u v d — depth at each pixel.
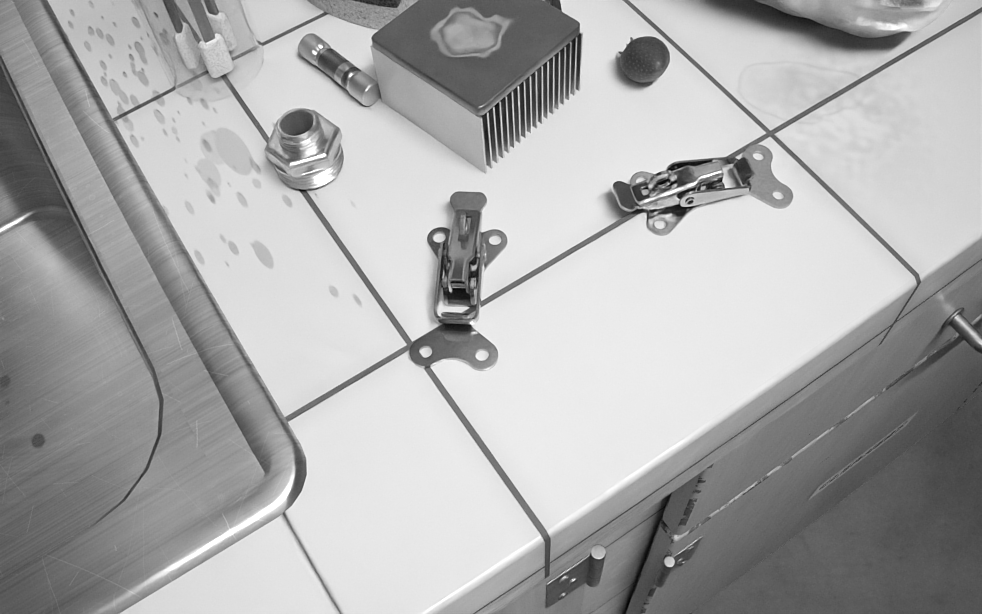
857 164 0.436
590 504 0.364
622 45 0.480
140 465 0.584
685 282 0.409
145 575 0.353
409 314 0.408
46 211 0.685
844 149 0.440
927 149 0.438
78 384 0.614
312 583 0.353
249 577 0.355
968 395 1.089
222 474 0.374
